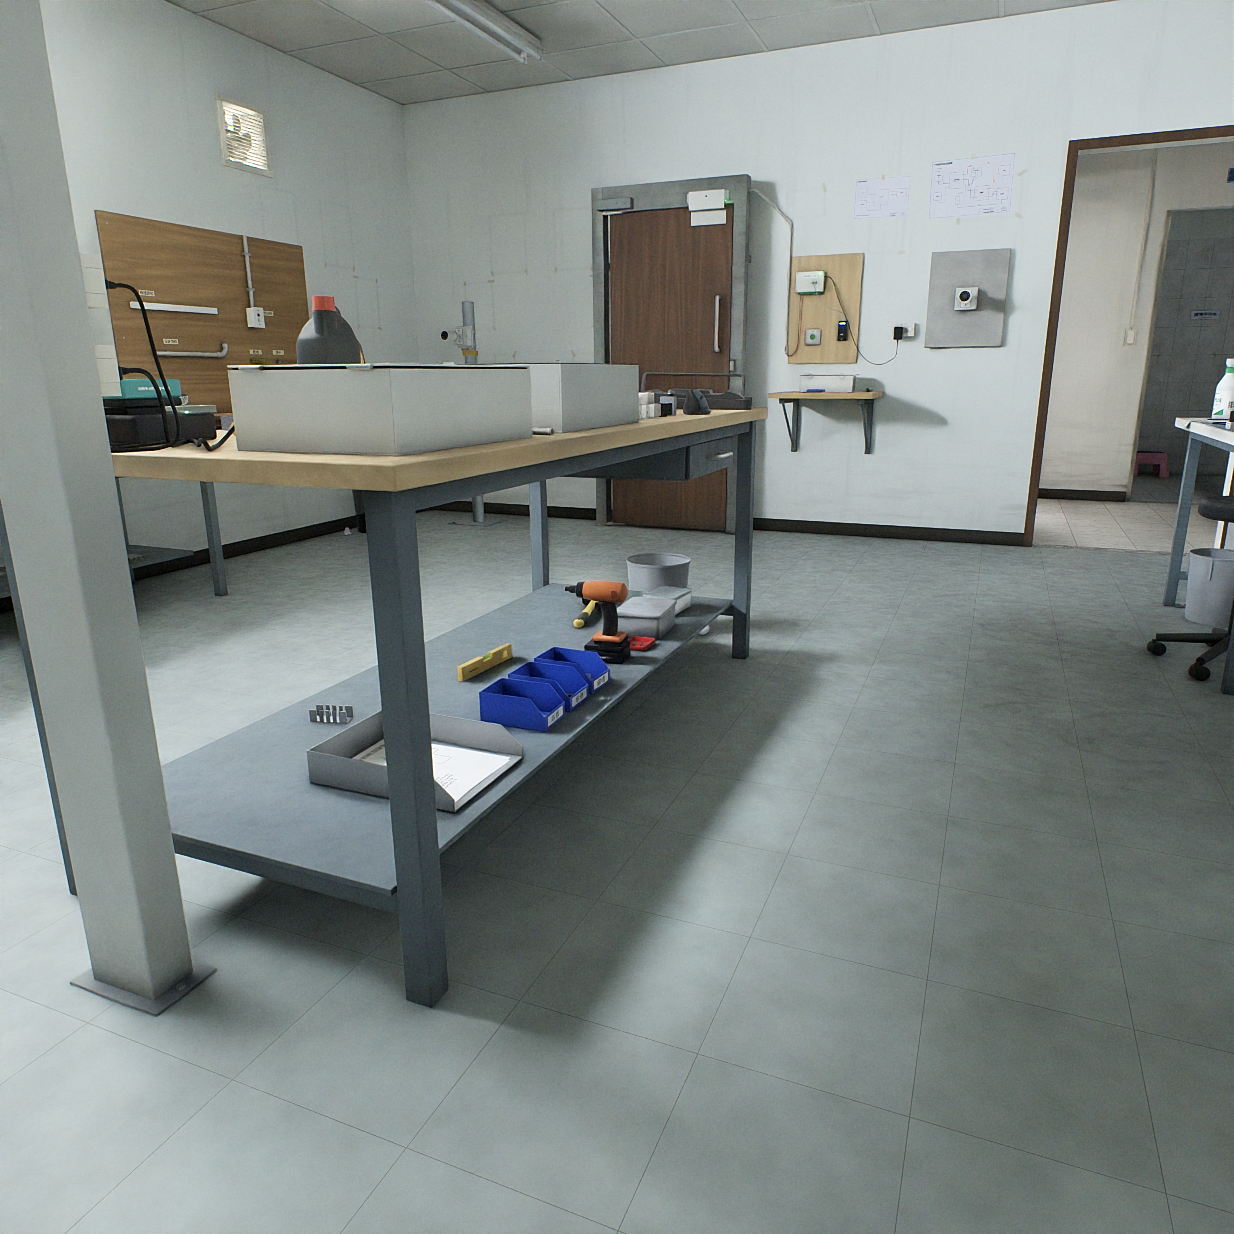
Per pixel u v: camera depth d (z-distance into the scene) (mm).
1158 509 6304
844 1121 1177
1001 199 4637
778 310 5215
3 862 1820
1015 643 3232
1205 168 5993
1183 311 8056
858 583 4165
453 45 4770
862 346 5083
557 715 2007
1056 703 2647
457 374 1358
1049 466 6810
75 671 1275
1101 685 2796
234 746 1891
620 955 1515
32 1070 1273
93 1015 1382
